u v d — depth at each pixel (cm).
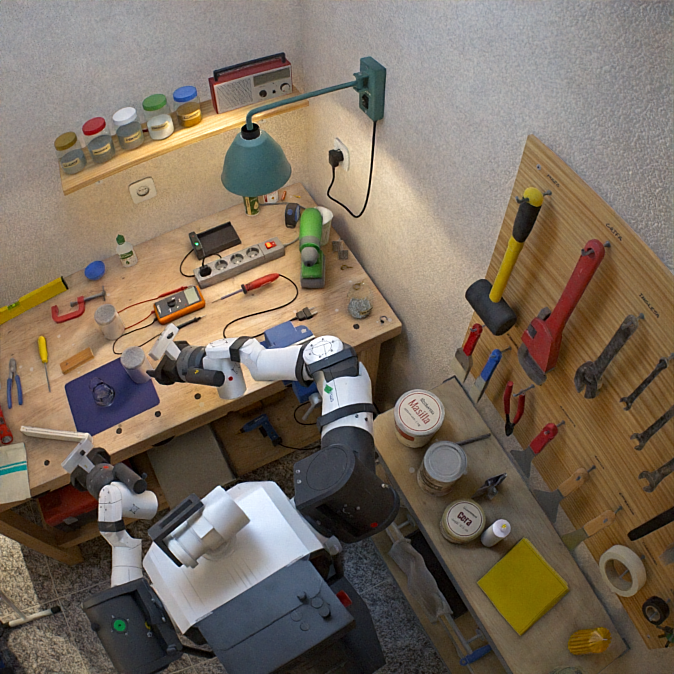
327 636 66.7
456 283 123.9
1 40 96.6
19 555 194.9
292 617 68.6
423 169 115.7
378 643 167.4
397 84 108.8
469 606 109.9
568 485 95.3
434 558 151.1
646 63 51.6
